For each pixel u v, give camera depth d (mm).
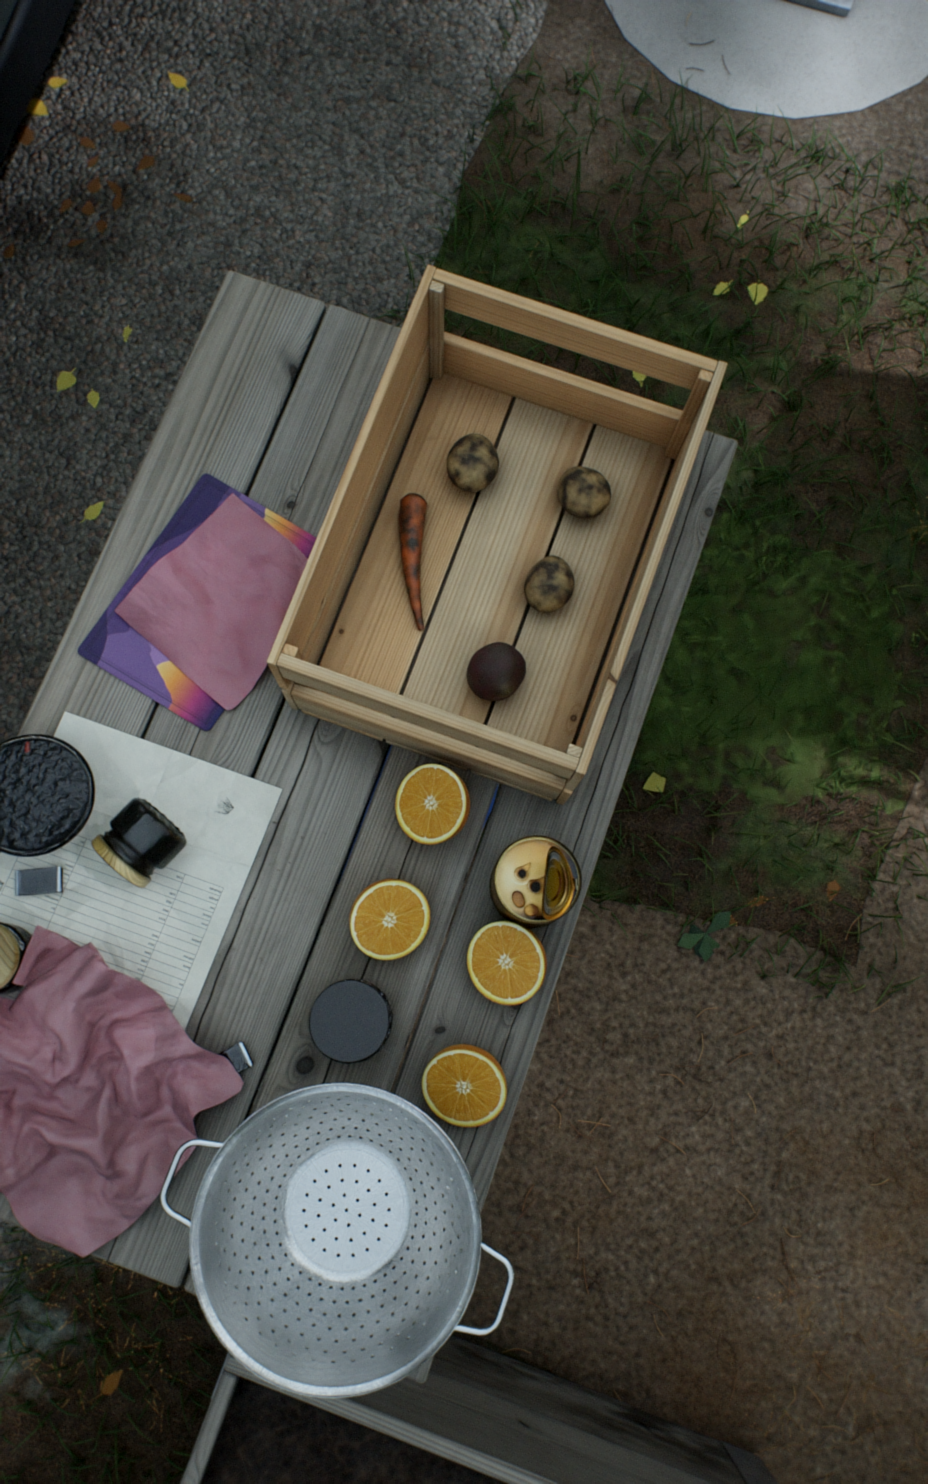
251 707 1094
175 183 2102
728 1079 1778
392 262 2073
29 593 1931
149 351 2029
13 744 1029
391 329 1181
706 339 2047
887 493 1974
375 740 1088
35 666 1904
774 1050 1788
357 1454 1332
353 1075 1024
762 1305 1710
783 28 2185
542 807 1078
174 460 1147
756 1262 1723
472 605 1109
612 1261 1720
